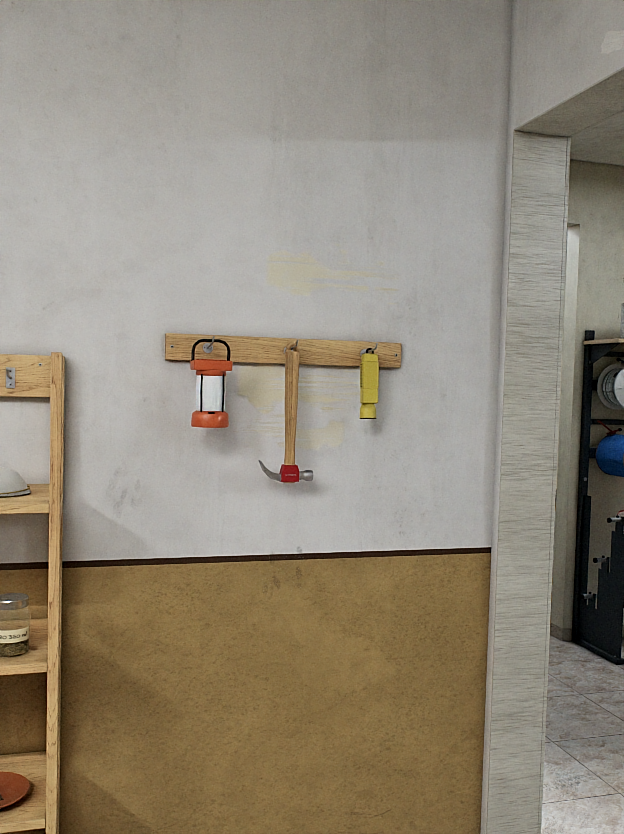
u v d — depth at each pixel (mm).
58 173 1755
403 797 2065
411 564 2035
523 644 2098
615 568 4369
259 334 1896
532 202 2035
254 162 1871
